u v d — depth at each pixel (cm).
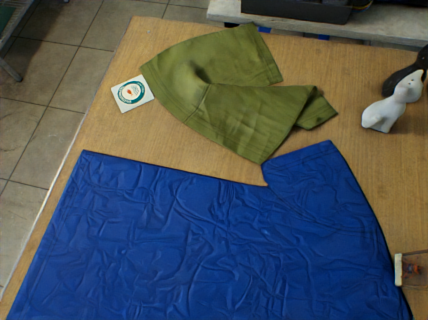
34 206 122.5
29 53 158.1
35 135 136.7
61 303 38.3
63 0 173.7
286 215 41.1
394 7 54.8
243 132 47.1
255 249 39.5
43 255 40.9
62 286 39.2
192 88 49.1
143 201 43.2
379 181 42.6
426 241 38.9
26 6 145.0
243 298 37.2
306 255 38.7
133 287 38.5
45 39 161.6
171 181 44.3
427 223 39.8
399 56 51.4
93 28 162.7
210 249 39.8
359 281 37.1
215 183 43.8
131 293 38.3
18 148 134.4
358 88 49.3
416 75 36.8
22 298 38.7
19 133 137.7
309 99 48.8
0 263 113.9
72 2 172.5
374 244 38.8
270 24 56.2
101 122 49.9
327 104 48.2
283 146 45.9
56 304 38.3
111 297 38.2
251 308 36.6
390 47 113.0
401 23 53.1
